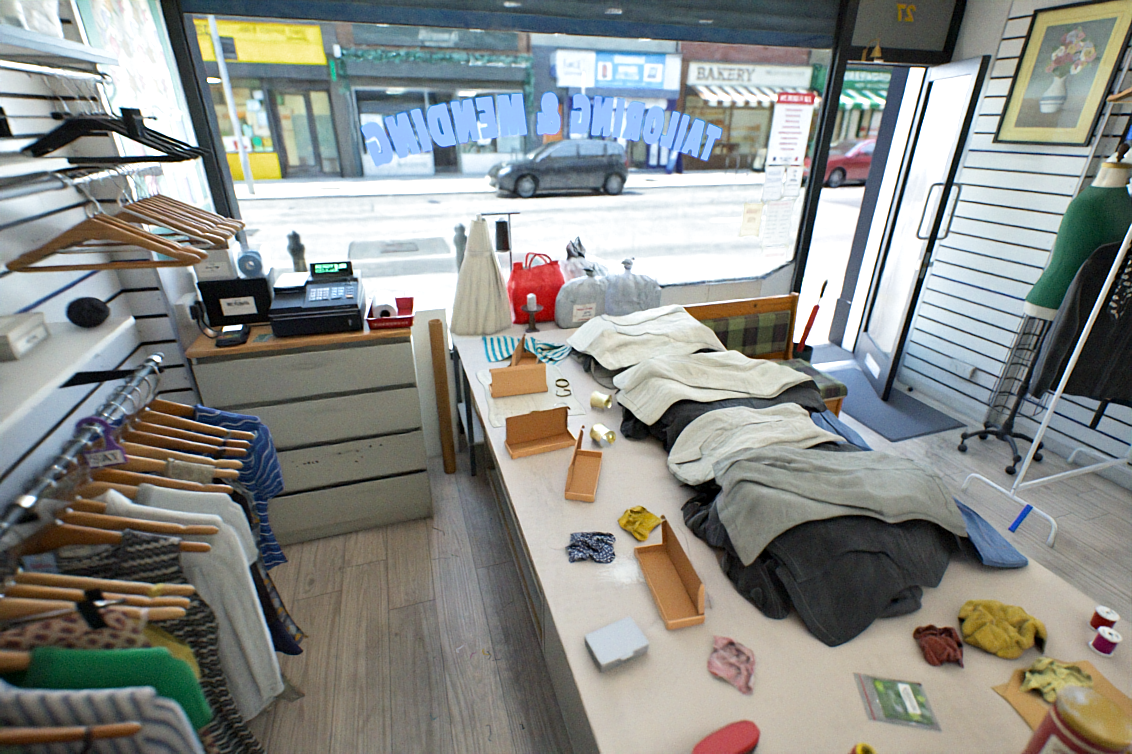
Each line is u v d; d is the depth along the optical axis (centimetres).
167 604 93.0
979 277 340.1
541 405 196.6
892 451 319.5
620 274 279.8
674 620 109.9
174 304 195.7
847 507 117.9
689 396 167.2
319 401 219.4
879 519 117.9
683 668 102.6
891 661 104.3
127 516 106.7
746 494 117.8
